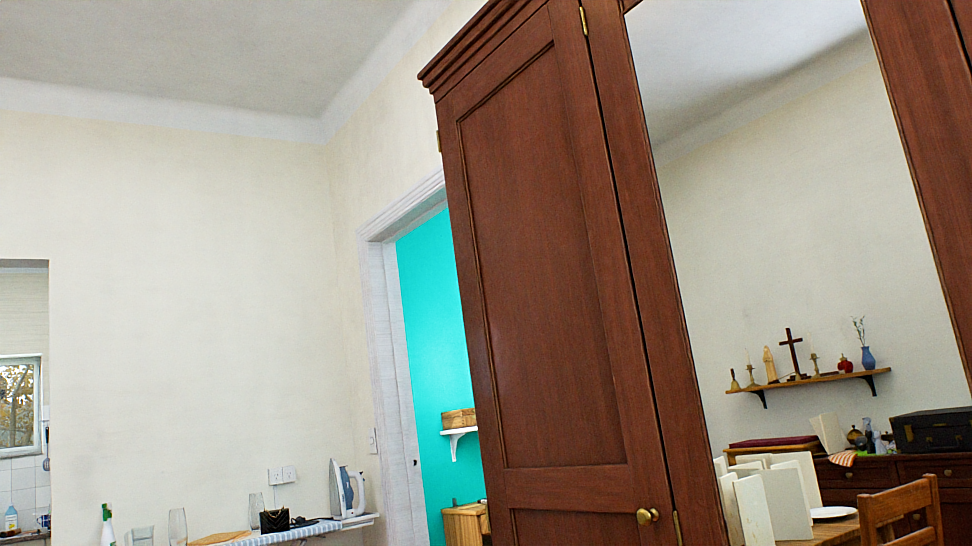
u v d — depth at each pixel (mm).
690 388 965
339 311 3581
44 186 2968
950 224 691
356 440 3414
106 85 3125
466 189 1465
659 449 1012
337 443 3400
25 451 5136
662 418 1008
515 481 1309
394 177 3071
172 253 3195
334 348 3515
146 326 3056
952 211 689
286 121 3673
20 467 4965
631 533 1070
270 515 2829
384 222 3137
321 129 3787
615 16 1090
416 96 2901
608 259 1102
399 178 3030
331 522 2953
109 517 2614
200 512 2987
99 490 2801
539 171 1265
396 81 3058
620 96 1080
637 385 1049
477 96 1422
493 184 1388
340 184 3594
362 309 3356
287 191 3588
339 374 3495
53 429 2766
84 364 2885
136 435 2926
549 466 1238
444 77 1520
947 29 692
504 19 1330
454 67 1485
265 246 3450
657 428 1017
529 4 1276
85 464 2797
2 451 5059
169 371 3062
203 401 3109
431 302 3899
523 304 1304
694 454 959
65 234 2967
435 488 3627
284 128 3668
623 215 1075
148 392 2994
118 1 2574
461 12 2605
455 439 3714
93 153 3112
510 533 1321
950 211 691
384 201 3155
